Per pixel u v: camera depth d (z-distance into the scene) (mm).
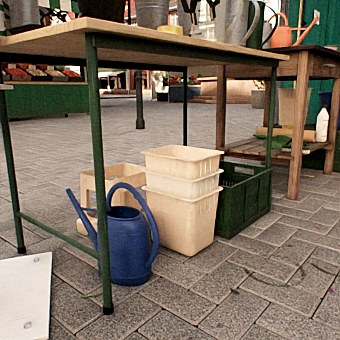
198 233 1150
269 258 1152
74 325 825
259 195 1456
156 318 850
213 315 860
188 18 1571
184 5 1063
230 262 1127
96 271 1069
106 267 830
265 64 1336
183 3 1062
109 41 722
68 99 7050
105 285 841
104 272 832
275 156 1753
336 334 789
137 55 1171
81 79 7264
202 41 936
